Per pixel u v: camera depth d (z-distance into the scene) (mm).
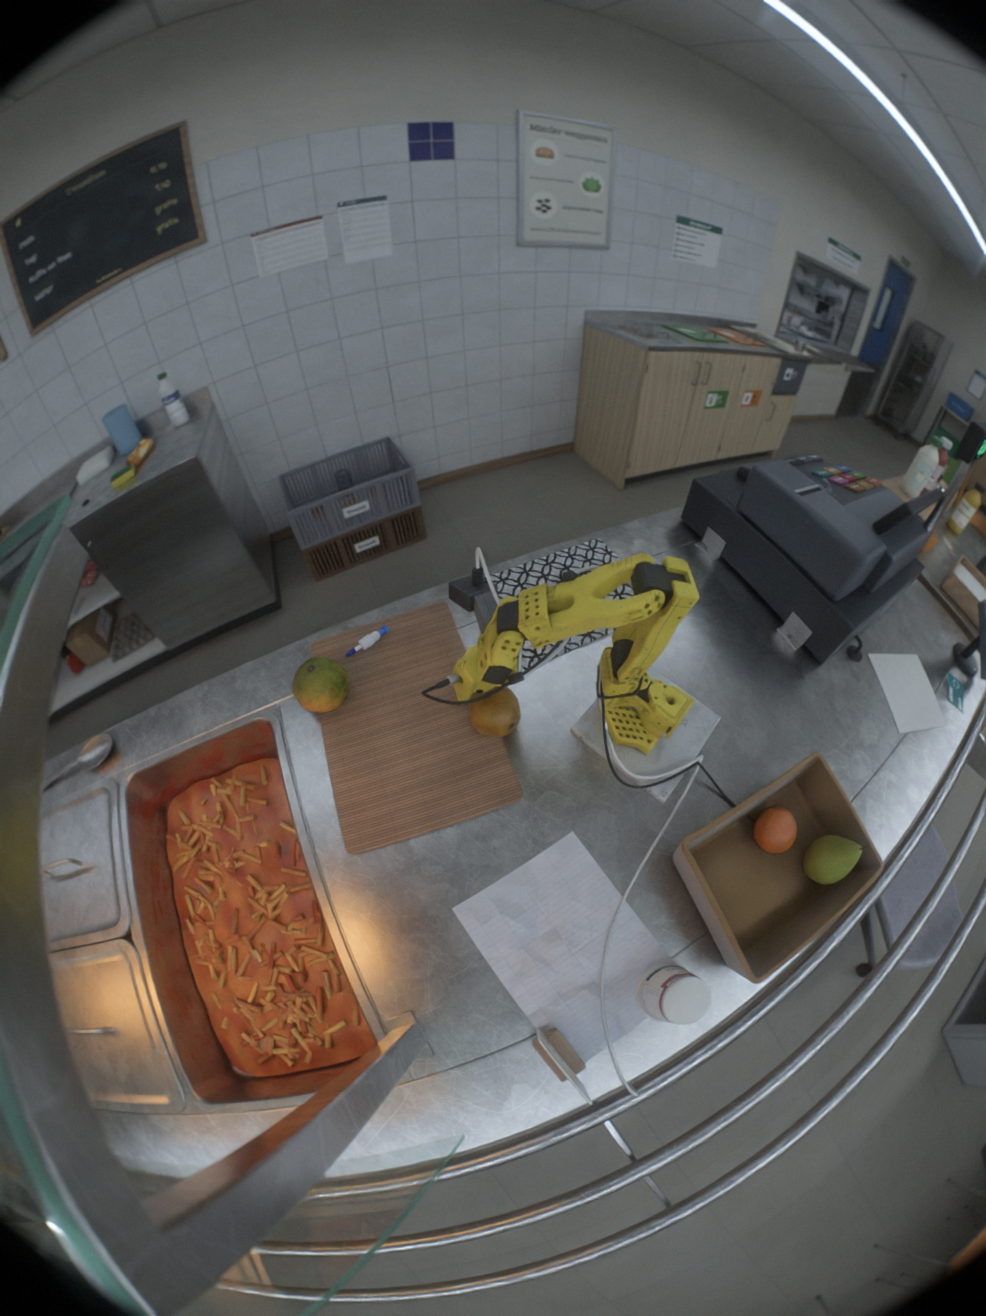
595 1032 342
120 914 366
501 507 2257
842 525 506
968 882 998
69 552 144
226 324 1176
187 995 362
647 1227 181
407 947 400
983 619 526
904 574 600
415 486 1831
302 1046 364
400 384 1807
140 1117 190
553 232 1405
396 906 427
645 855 459
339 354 1547
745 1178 207
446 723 556
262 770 590
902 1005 790
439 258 1362
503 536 2116
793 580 601
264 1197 53
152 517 1148
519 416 2257
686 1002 306
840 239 1646
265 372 1438
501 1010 361
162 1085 236
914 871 776
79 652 1434
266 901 471
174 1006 327
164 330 1035
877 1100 573
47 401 882
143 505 1096
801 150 990
